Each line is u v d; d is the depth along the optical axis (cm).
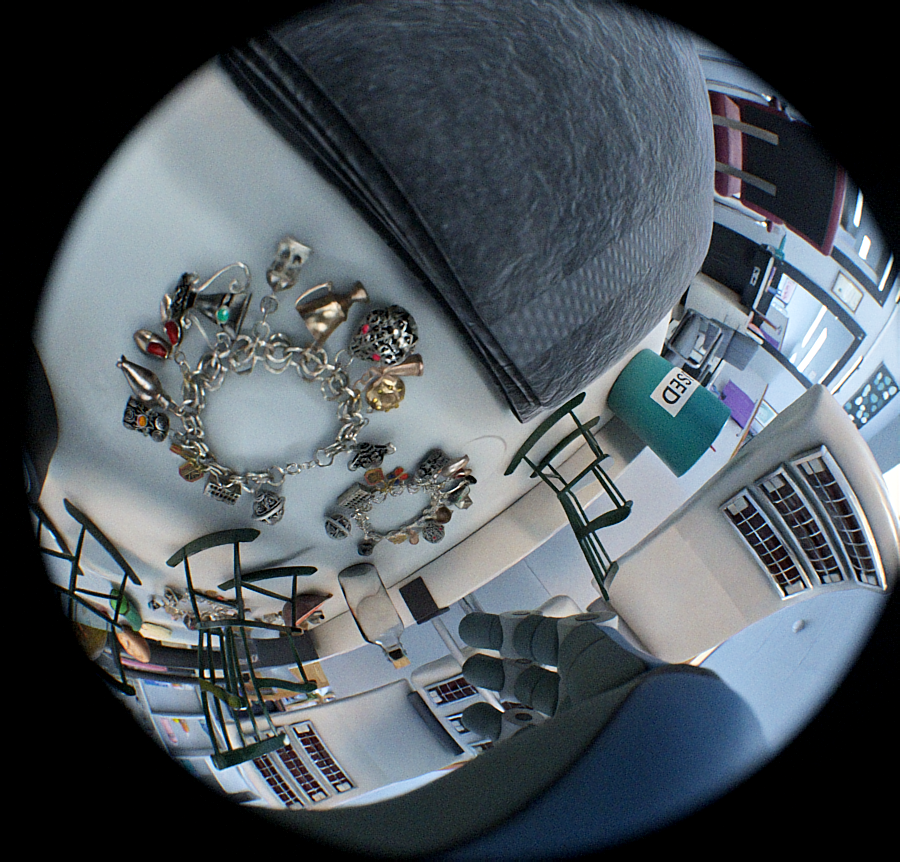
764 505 12.4
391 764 14.3
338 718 19.5
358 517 14.3
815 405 5.6
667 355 132.4
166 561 6.2
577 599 51.4
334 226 5.0
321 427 9.3
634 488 59.1
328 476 11.2
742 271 130.2
